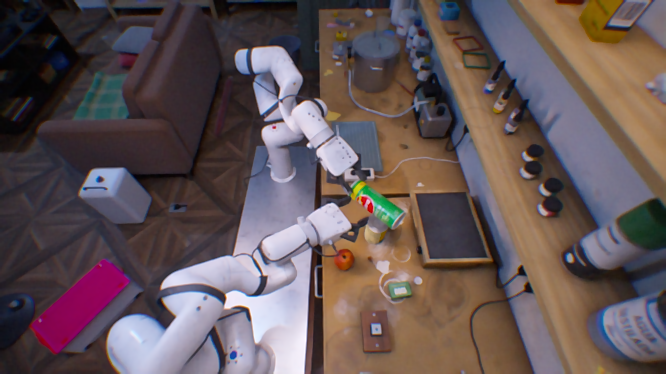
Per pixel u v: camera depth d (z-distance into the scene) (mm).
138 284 1864
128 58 2366
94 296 1620
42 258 1961
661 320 416
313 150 1579
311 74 3059
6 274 1902
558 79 764
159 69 1900
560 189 668
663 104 438
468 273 1037
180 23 2217
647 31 553
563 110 750
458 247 987
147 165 2050
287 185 1453
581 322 546
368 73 1490
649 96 448
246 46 3350
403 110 1505
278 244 755
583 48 520
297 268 1221
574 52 513
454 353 900
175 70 1963
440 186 1243
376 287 1011
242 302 1146
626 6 483
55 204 2193
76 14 3765
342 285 1015
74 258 1960
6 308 1755
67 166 2393
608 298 570
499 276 1031
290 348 1058
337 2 2582
